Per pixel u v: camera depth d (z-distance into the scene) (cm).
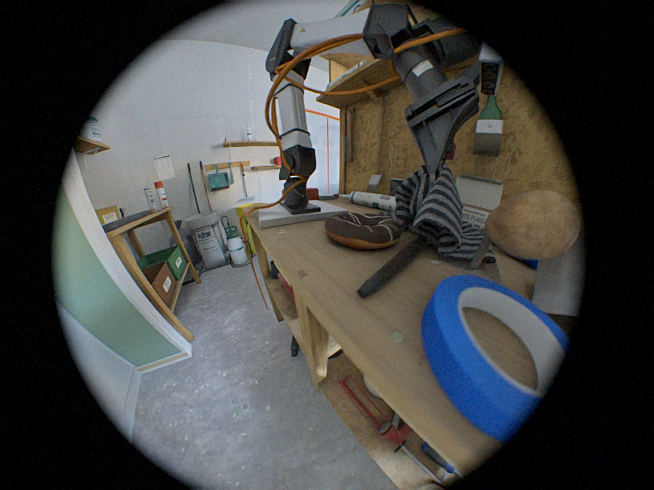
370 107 45.2
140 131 73.4
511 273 11.1
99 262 23.5
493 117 15.4
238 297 109.0
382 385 5.7
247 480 18.4
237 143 134.3
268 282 65.6
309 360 33.5
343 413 33.5
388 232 15.6
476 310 7.9
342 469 24.1
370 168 58.6
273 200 209.4
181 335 62.7
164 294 59.8
